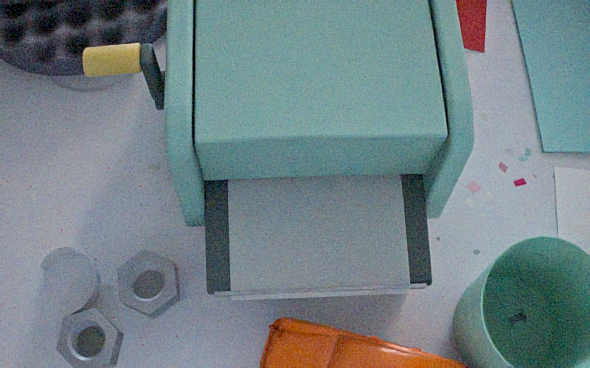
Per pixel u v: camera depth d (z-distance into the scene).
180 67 0.307
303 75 0.310
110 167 0.396
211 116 0.305
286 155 0.329
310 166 0.345
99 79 0.405
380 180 0.366
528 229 0.395
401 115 0.308
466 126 0.308
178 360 0.377
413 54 0.313
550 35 0.417
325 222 0.362
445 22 0.314
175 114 0.303
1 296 0.381
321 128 0.305
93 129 0.400
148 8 0.396
